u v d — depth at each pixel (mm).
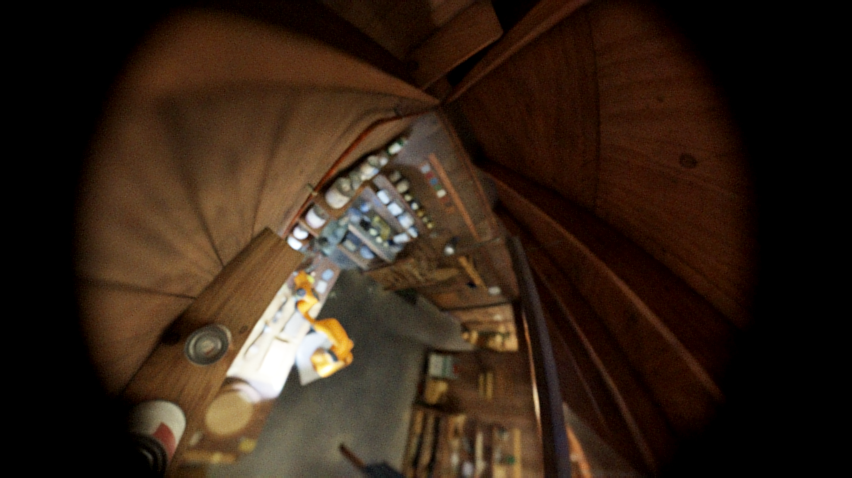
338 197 681
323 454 1183
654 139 170
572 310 750
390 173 1699
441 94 746
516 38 224
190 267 134
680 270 197
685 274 186
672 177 166
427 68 317
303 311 842
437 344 3948
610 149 280
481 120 958
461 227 2114
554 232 830
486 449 1809
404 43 242
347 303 2300
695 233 151
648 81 128
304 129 156
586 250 420
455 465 1763
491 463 1620
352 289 2455
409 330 3253
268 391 717
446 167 1553
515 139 722
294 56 64
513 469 1423
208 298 226
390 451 1810
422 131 1330
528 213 1099
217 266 225
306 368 1069
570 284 844
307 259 1276
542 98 396
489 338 5760
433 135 1341
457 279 3112
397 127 837
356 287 2530
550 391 406
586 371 817
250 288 304
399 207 1926
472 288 3048
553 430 323
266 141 116
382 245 2111
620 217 341
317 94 116
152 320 98
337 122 212
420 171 1632
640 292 253
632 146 222
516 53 354
